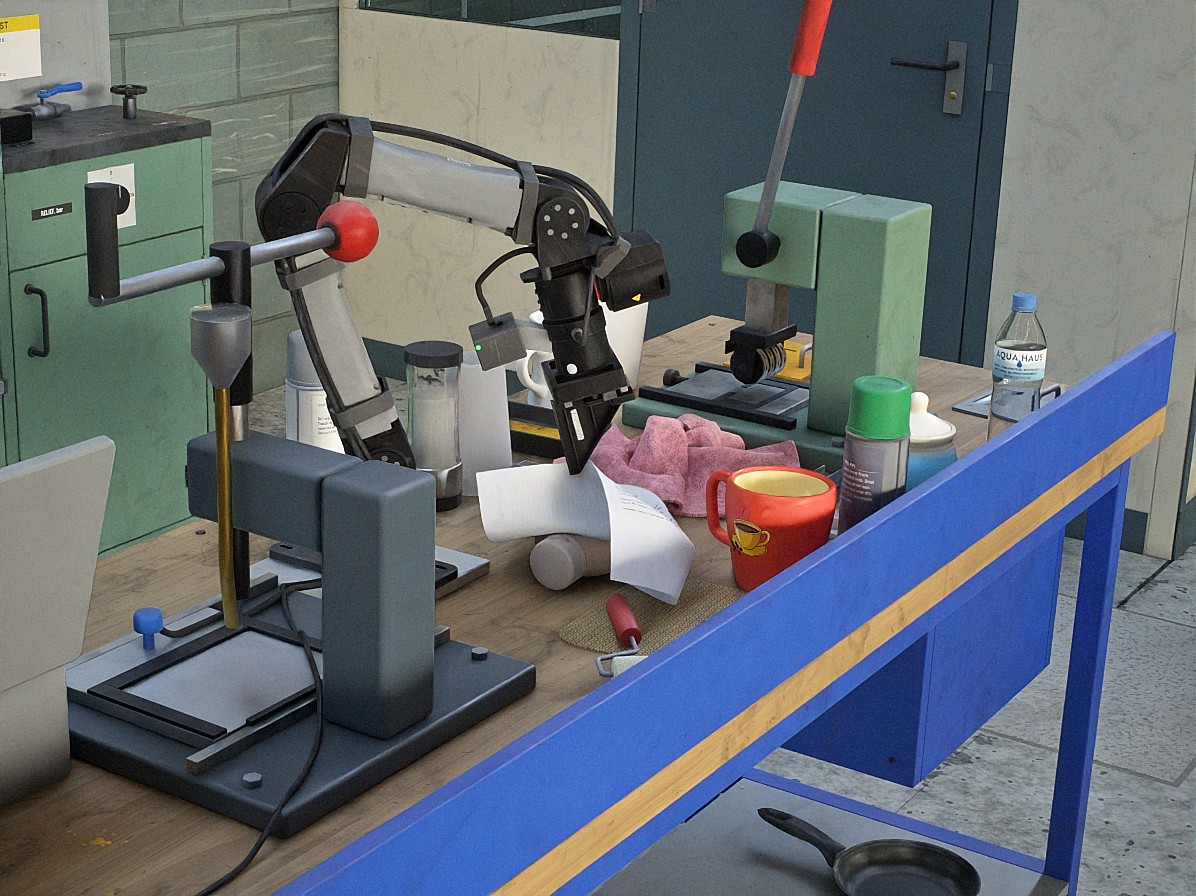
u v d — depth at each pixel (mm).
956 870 2902
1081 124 4491
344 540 1647
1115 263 4527
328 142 1885
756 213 2452
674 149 5069
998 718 3832
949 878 2903
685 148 5051
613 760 1632
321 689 1734
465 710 1753
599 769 1615
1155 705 3907
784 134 2356
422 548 1667
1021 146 4578
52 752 1639
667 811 1799
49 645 1581
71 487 1515
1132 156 4446
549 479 2073
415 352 2217
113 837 1572
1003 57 4549
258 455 1693
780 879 2909
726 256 2490
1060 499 2444
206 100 5176
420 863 1424
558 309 1998
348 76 5569
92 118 4097
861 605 1995
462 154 5426
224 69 5208
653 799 1704
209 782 1609
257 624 1857
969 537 2209
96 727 1690
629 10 5040
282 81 5401
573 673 1881
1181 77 4346
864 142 4785
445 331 5606
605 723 1608
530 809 1537
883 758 2508
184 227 4120
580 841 1613
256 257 1702
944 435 2292
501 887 1526
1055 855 2929
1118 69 4415
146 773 1643
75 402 3964
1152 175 4433
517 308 5453
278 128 5425
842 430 2462
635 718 1649
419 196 1934
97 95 4221
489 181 1943
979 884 2836
